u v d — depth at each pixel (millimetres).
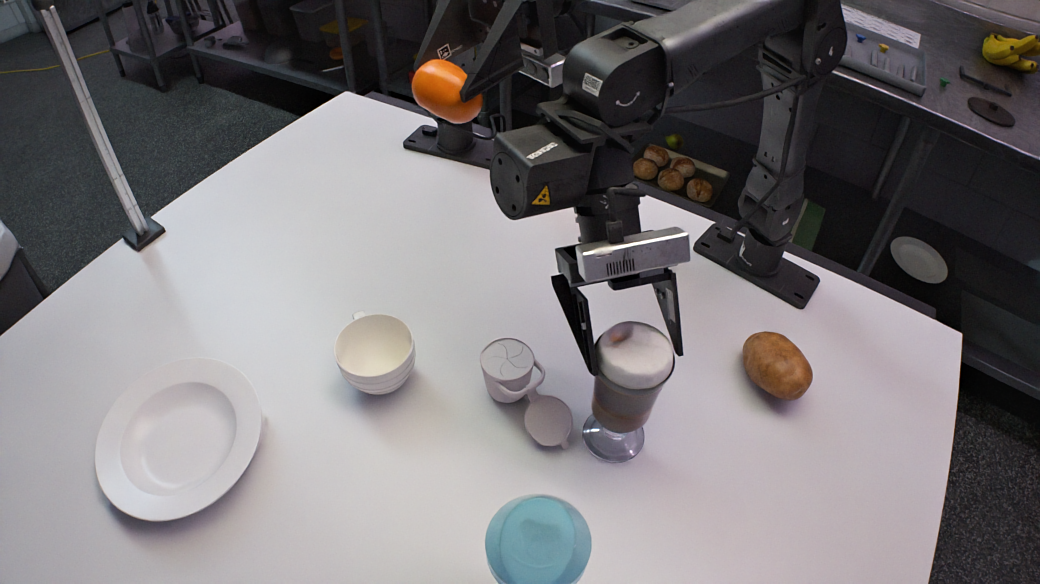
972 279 1634
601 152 491
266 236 884
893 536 543
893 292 804
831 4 469
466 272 827
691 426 654
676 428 653
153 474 592
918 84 1121
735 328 755
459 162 1014
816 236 1756
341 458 627
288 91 2969
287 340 742
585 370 711
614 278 527
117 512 563
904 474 595
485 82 513
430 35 533
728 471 613
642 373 508
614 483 608
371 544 560
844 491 587
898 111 1149
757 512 578
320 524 573
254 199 951
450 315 772
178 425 639
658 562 546
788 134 591
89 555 523
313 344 738
